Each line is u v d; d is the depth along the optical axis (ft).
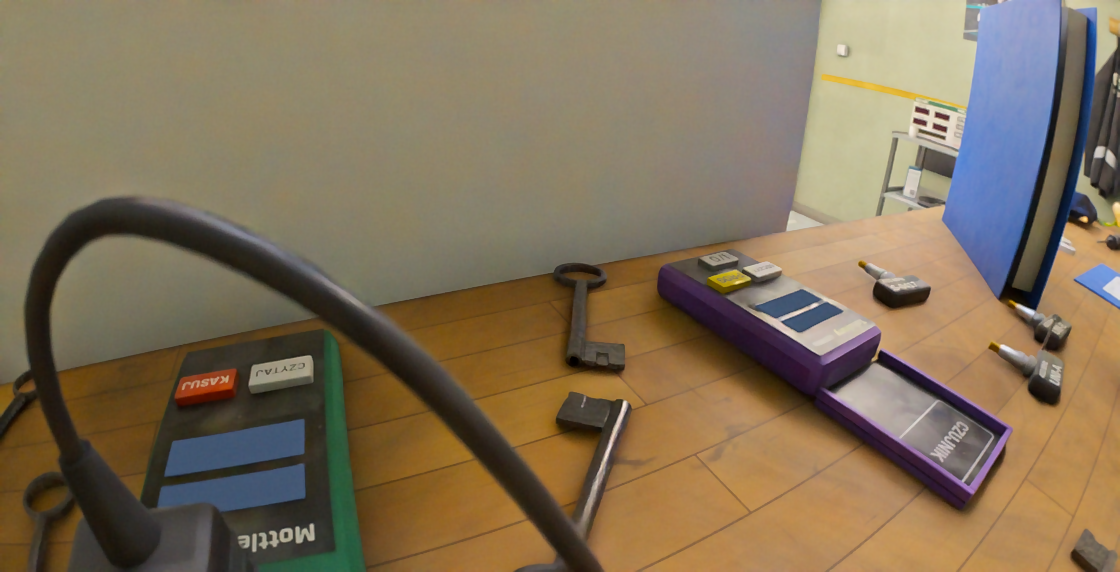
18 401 0.654
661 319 1.141
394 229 1.336
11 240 0.798
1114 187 4.751
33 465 0.556
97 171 0.889
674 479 0.721
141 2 0.778
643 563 0.590
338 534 0.502
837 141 10.299
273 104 1.051
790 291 1.082
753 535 0.624
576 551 0.288
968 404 0.796
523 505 0.265
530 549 0.606
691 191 1.733
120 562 0.240
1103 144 4.734
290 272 0.196
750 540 0.617
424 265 1.423
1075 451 0.683
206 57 0.923
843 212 10.587
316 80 1.074
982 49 1.571
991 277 1.376
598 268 1.317
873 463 0.732
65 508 0.495
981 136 1.597
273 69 1.014
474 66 1.232
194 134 0.986
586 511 0.630
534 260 1.579
